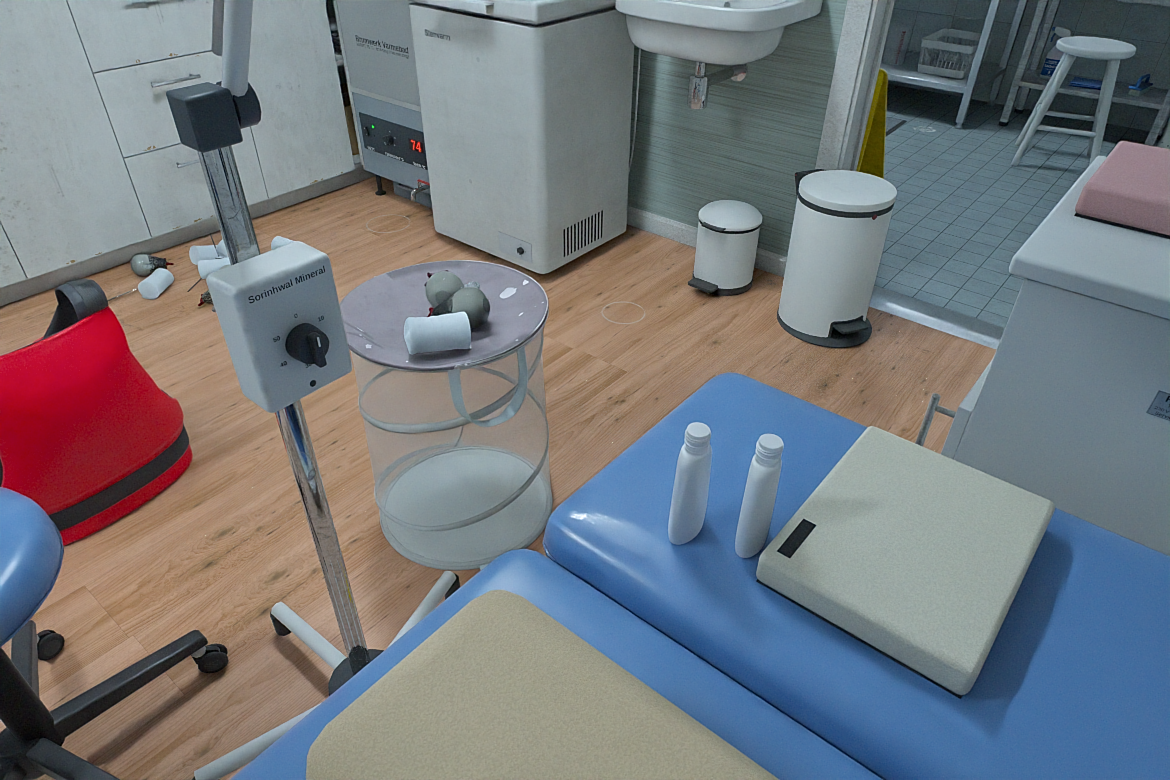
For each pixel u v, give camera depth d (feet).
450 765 1.447
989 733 2.020
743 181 8.303
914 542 2.386
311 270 2.543
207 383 6.825
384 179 10.768
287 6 8.768
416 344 4.138
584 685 1.583
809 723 2.186
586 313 7.840
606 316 7.794
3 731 3.750
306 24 9.022
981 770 1.962
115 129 7.892
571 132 7.640
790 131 7.698
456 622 1.722
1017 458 3.309
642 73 8.493
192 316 7.751
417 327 4.131
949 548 2.367
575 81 7.393
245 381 2.646
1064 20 12.708
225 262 8.295
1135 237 3.055
